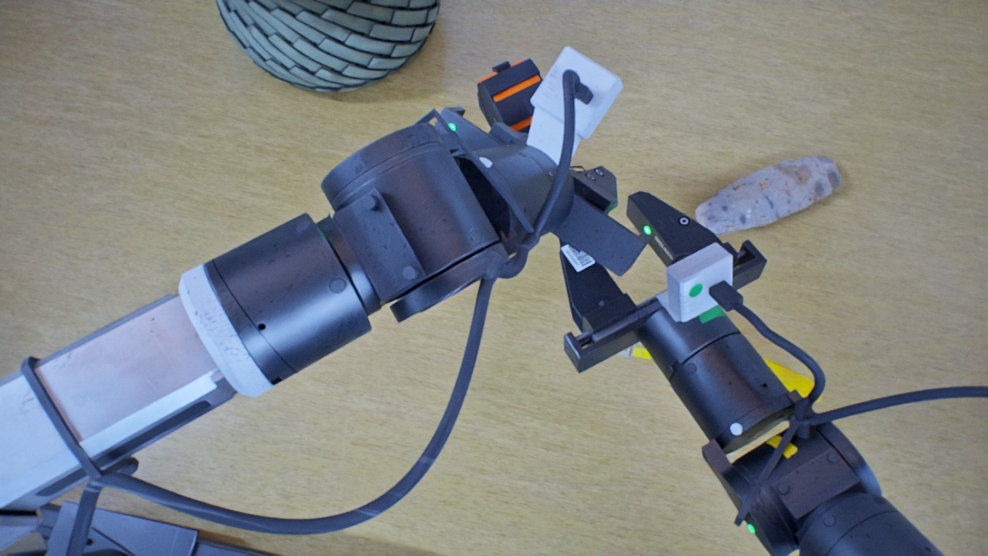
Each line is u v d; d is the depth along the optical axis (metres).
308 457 0.694
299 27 0.701
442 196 0.284
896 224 0.786
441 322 0.740
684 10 0.874
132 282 0.748
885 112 0.832
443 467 0.693
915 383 0.729
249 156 0.799
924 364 0.735
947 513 0.688
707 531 0.679
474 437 0.703
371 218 0.276
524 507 0.683
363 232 0.277
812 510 0.370
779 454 0.392
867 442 0.709
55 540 0.623
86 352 0.262
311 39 0.715
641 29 0.864
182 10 0.860
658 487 0.691
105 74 0.829
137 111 0.814
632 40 0.858
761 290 0.758
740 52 0.856
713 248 0.403
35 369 0.258
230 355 0.258
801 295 0.757
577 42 0.856
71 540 0.254
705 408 0.423
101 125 0.808
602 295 0.472
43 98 0.818
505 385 0.720
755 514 0.383
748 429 0.407
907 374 0.732
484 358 0.729
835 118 0.828
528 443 0.702
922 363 0.736
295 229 0.276
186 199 0.780
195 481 0.685
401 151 0.282
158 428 0.269
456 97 0.828
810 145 0.816
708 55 0.853
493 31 0.859
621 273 0.405
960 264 0.772
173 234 0.767
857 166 0.809
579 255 0.491
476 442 0.702
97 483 0.249
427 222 0.279
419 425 0.706
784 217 0.786
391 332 0.736
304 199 0.783
